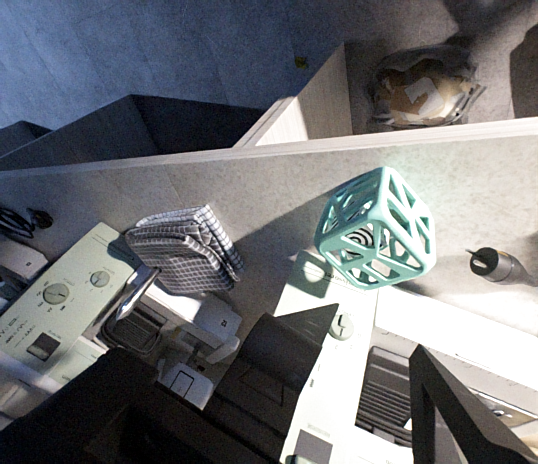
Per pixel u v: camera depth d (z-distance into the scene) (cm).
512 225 31.6
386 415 42.2
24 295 51.0
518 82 81.0
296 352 7.9
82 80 137.5
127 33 114.2
